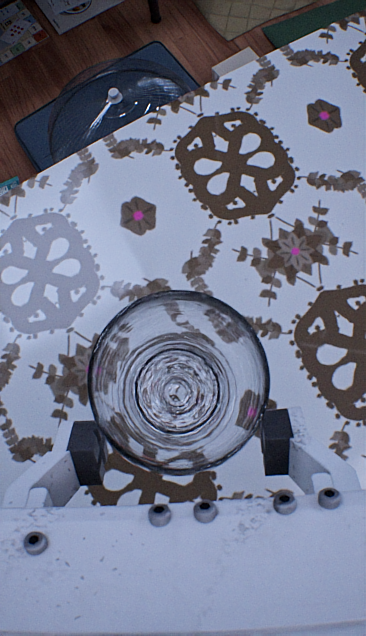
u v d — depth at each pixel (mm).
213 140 468
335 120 464
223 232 445
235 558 124
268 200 449
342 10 1285
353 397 403
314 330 418
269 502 138
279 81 479
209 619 111
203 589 118
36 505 153
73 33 1390
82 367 426
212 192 455
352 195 445
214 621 111
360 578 115
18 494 157
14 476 408
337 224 439
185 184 459
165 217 453
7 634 113
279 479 392
